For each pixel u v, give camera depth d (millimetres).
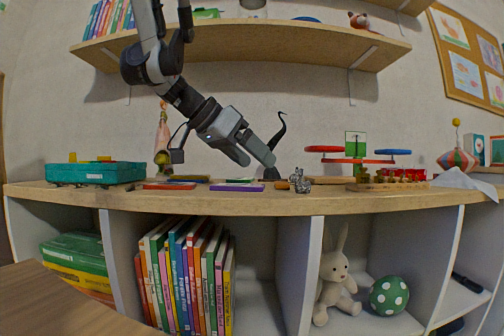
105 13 516
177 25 480
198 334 403
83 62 711
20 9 592
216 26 490
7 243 425
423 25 693
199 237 450
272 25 484
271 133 722
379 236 656
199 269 395
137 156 727
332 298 500
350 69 699
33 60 708
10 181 736
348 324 441
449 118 713
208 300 400
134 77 225
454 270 554
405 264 494
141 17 173
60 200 329
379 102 714
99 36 520
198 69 713
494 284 347
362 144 572
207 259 384
